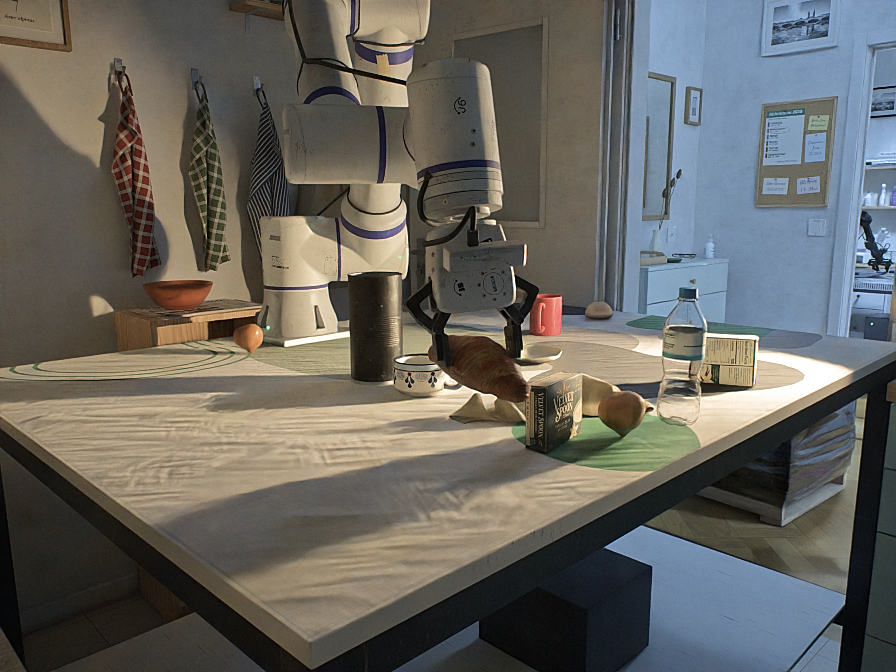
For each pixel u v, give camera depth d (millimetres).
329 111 908
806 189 3997
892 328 1838
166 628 1726
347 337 1811
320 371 1437
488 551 684
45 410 1169
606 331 1879
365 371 1318
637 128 2382
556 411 963
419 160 838
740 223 4302
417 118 831
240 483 855
